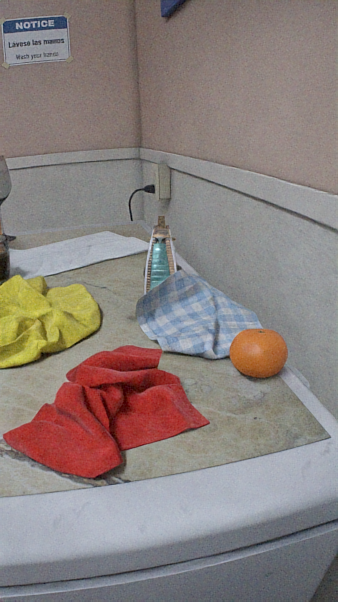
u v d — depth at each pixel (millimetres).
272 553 316
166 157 1177
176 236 1220
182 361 486
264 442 350
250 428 370
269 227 660
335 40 404
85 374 389
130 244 938
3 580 274
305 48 461
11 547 270
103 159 1513
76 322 552
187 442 361
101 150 1497
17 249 970
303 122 507
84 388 381
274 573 337
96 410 374
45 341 500
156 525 284
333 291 506
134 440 366
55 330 524
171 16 935
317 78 453
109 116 1452
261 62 577
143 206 1619
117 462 330
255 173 663
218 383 440
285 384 427
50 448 346
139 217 1644
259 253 710
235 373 455
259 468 325
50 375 476
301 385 425
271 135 599
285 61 513
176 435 371
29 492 317
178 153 1087
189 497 305
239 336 446
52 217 1593
